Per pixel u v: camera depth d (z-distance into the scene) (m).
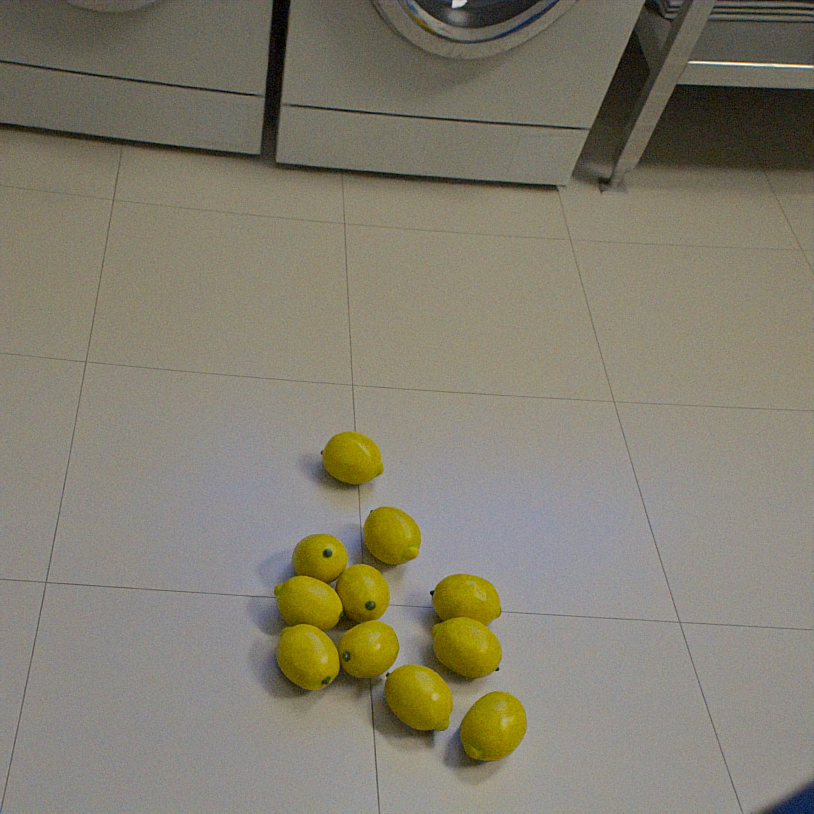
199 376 1.364
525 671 1.112
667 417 1.404
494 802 1.006
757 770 1.063
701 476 1.336
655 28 1.622
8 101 1.625
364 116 1.611
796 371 1.488
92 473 1.232
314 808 0.981
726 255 1.658
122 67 1.570
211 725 1.027
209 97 1.607
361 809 0.986
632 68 2.019
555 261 1.612
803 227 1.722
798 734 1.097
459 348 1.458
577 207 1.712
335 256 1.567
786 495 1.327
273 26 1.993
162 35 1.528
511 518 1.257
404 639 1.122
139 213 1.581
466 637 1.050
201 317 1.443
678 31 1.525
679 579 1.220
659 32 1.615
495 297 1.541
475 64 1.542
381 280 1.541
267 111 1.806
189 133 1.659
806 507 1.316
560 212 1.699
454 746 1.042
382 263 1.568
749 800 1.040
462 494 1.275
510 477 1.303
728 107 1.952
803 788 0.216
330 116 1.612
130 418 1.299
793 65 1.578
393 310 1.499
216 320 1.442
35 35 1.536
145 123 1.647
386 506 1.165
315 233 1.599
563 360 1.462
